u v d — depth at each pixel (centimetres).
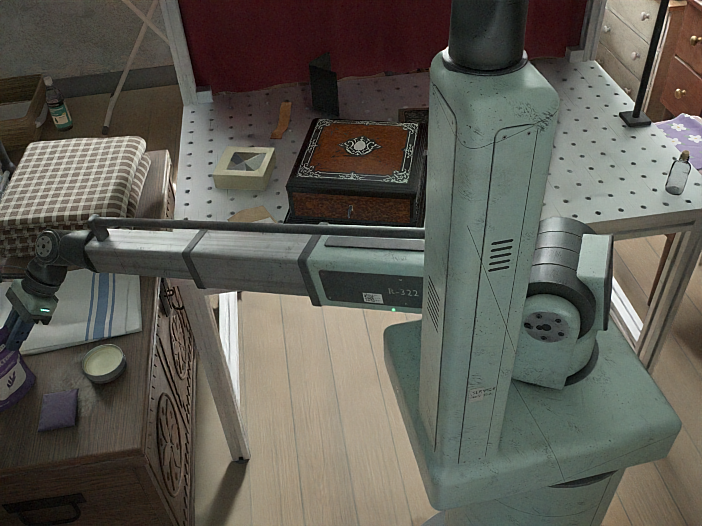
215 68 187.0
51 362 141.8
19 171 176.4
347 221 142.8
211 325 147.1
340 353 212.5
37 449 126.0
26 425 130.1
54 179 172.5
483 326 66.3
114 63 341.0
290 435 191.0
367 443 187.8
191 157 167.3
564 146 163.0
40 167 177.2
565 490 92.0
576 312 82.3
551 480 89.4
